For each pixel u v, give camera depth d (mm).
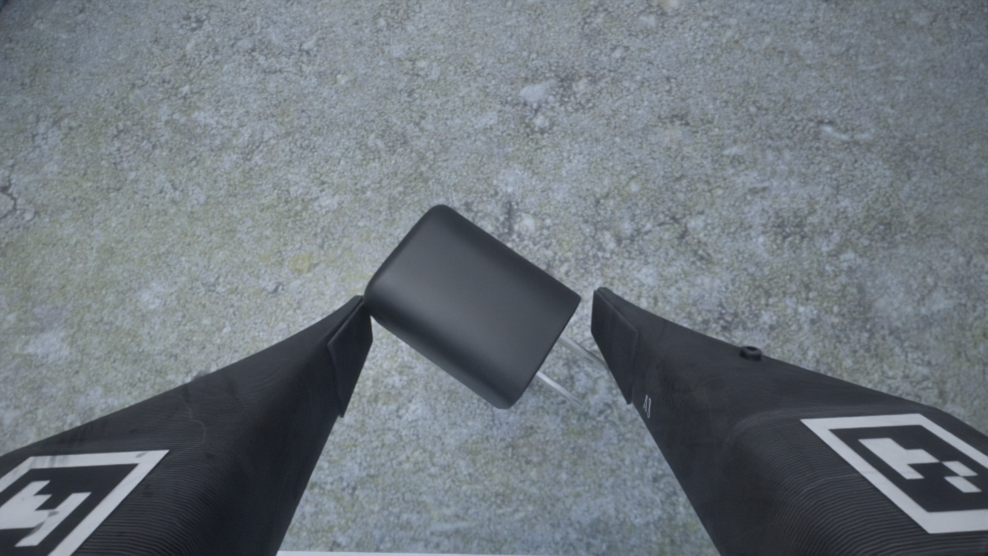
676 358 82
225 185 300
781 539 52
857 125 278
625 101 293
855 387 69
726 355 81
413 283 108
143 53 331
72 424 269
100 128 318
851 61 288
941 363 242
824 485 50
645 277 265
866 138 275
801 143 278
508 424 251
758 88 289
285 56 321
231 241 290
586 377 254
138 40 335
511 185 285
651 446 243
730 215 270
